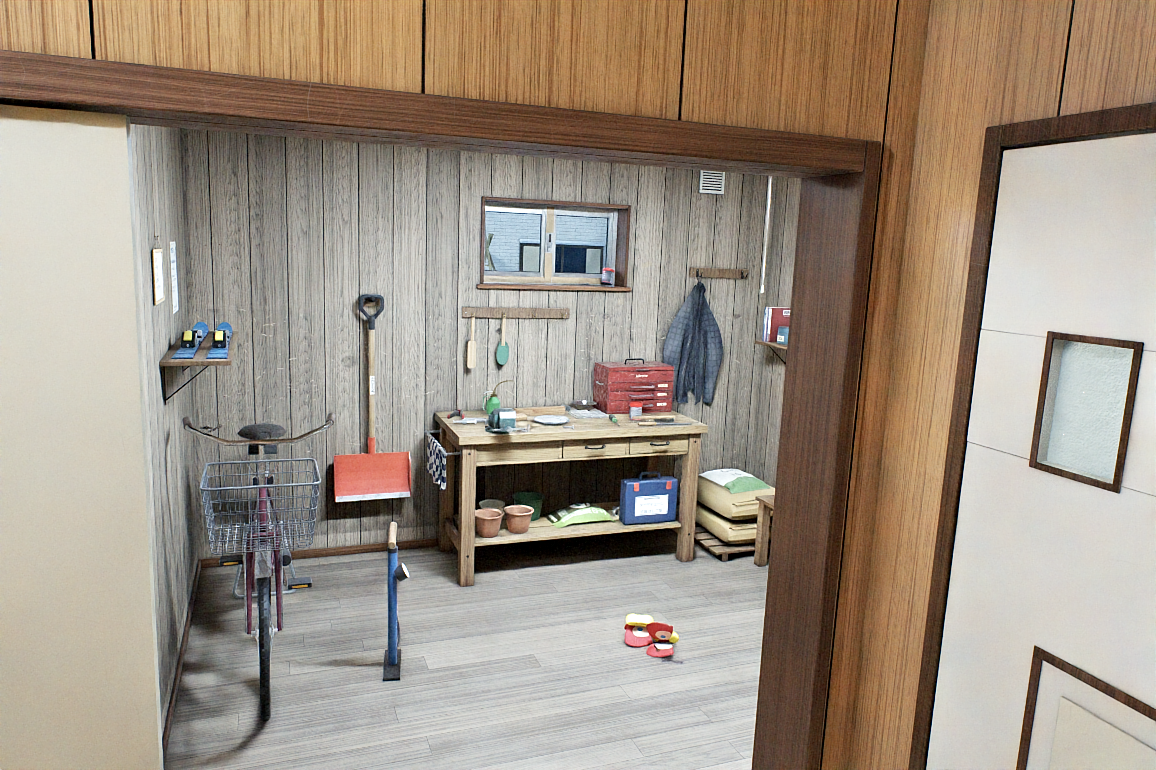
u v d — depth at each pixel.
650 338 5.223
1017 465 0.989
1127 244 0.857
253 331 4.373
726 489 5.083
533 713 3.214
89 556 0.867
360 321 4.562
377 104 0.868
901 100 1.119
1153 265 0.832
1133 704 0.860
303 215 4.360
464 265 4.715
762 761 1.366
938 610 1.109
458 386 4.828
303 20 0.840
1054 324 0.938
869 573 1.248
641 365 4.995
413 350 4.696
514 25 0.917
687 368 5.317
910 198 1.150
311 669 3.476
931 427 1.124
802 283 1.234
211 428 3.163
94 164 0.807
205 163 4.153
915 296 1.146
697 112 1.014
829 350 1.178
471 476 4.277
